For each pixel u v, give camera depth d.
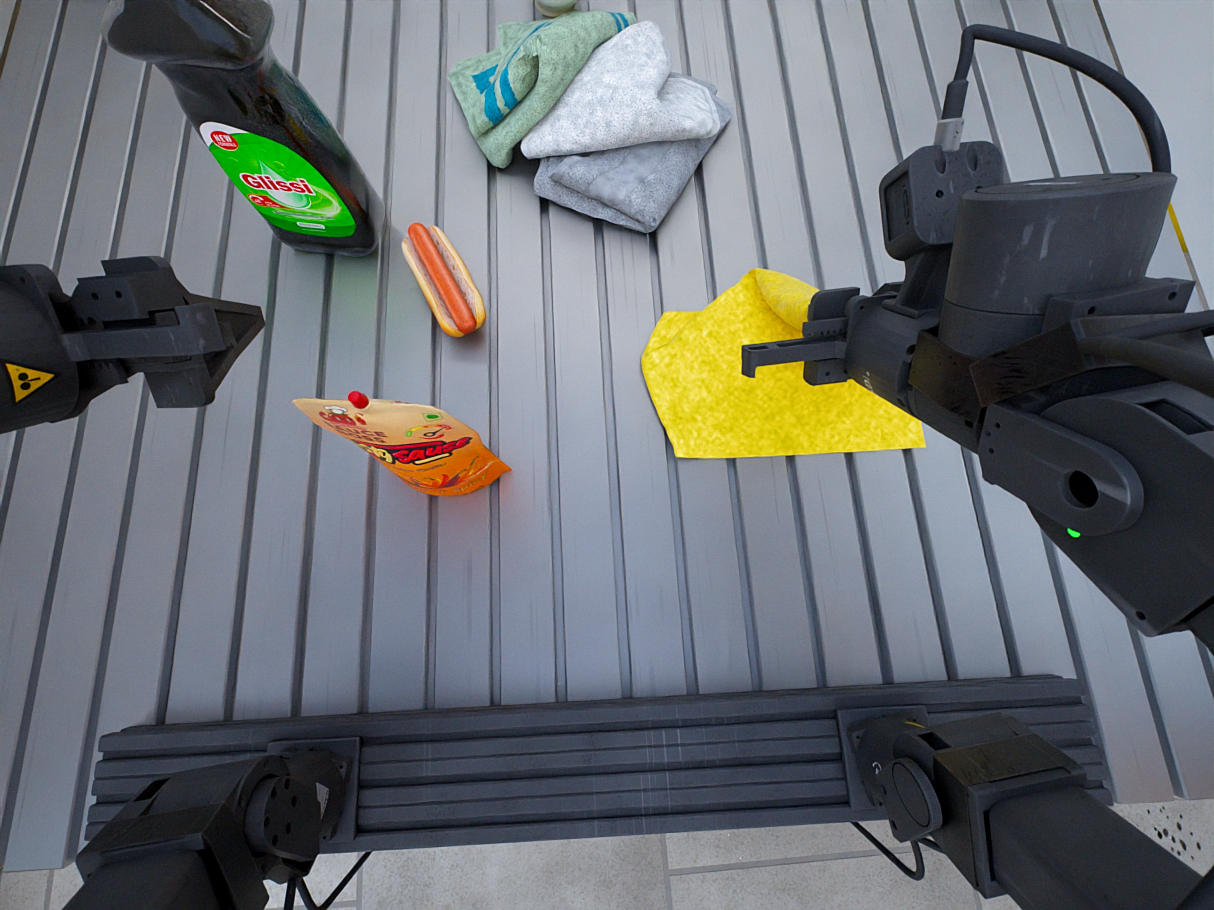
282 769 0.321
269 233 0.548
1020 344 0.190
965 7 0.627
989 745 0.290
